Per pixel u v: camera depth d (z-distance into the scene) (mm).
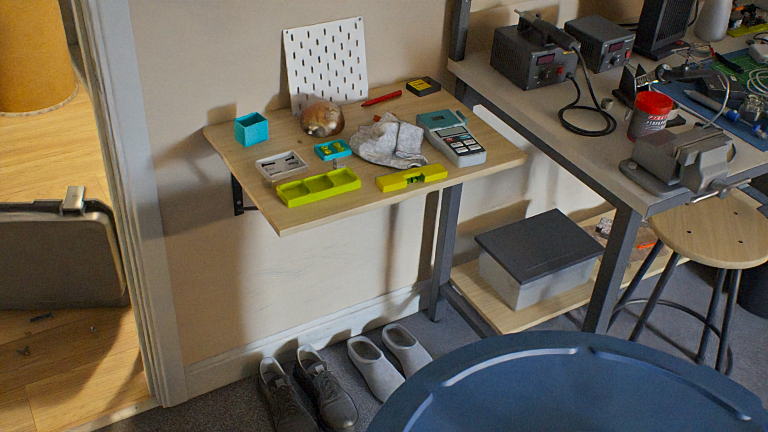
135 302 1976
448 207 2201
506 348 1249
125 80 1573
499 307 2292
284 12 1692
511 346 1253
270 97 1795
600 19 1996
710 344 2485
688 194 1565
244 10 1641
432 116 1767
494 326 2237
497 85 1874
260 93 1775
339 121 1725
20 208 2119
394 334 2420
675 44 2078
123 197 1740
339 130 1736
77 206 2112
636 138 1685
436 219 2341
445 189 2188
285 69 1774
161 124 1689
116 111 1604
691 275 2750
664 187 1538
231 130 1737
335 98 1836
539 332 1282
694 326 2546
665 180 1546
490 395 1171
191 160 1779
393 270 2370
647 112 1640
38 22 3173
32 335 2353
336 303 2318
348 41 1800
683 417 1159
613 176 1586
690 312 2319
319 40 1762
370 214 2182
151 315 1958
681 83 1933
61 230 2129
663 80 1733
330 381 2161
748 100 1854
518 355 1234
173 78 1644
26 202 2114
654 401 1180
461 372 1191
